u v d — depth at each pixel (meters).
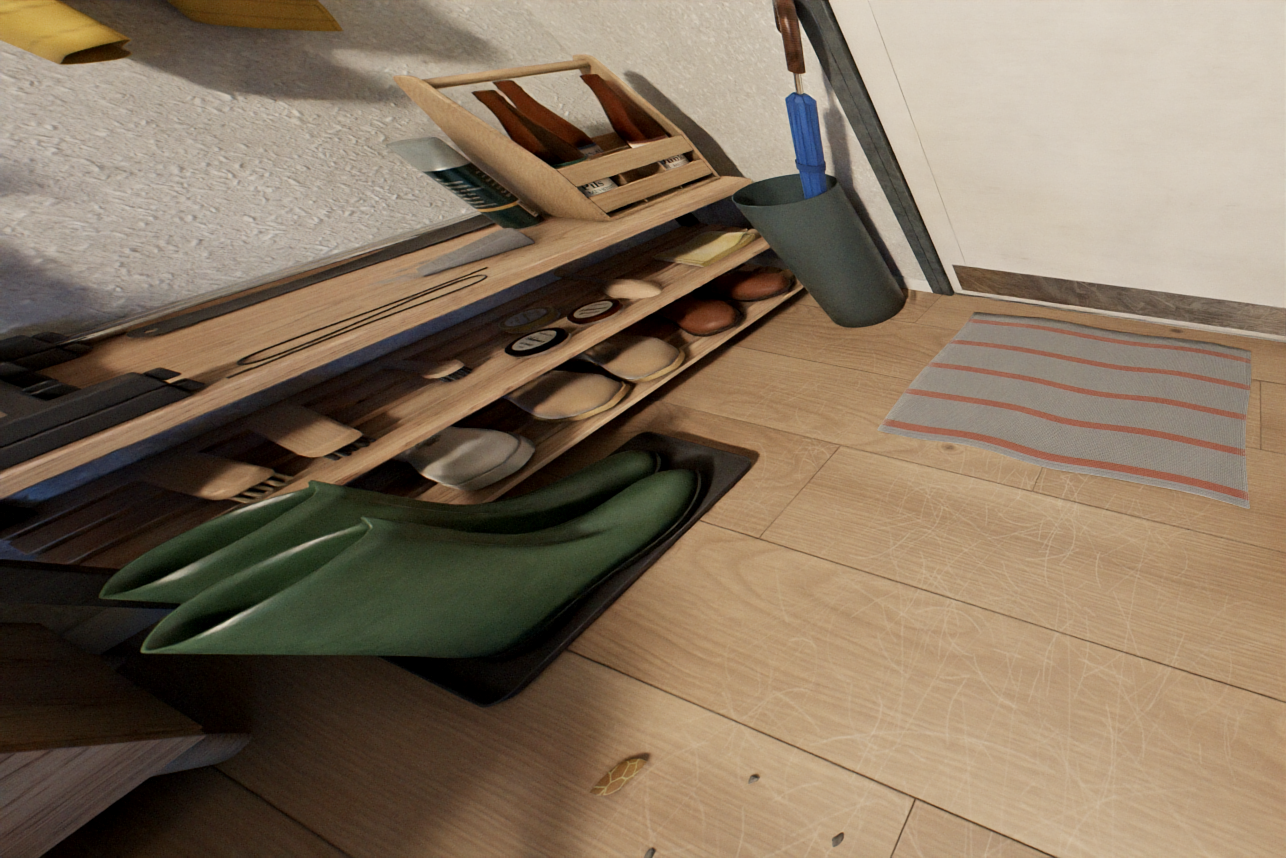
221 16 0.559
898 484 0.767
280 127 0.631
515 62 0.824
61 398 0.412
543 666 0.559
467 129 0.665
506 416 0.823
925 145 0.849
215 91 0.586
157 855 0.449
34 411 0.400
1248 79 0.619
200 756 0.486
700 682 0.553
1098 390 0.929
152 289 0.575
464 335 0.796
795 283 1.168
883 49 0.717
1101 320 1.127
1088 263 0.998
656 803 0.472
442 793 0.480
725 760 0.497
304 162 0.653
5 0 0.421
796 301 1.217
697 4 0.735
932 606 0.616
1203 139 0.704
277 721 0.530
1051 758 0.494
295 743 0.514
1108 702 0.531
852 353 1.042
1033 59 0.670
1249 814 0.458
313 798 0.479
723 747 0.505
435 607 0.485
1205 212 0.812
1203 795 0.470
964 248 1.065
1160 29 0.597
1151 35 0.606
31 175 0.504
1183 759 0.491
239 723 0.529
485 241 0.690
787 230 0.860
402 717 0.531
